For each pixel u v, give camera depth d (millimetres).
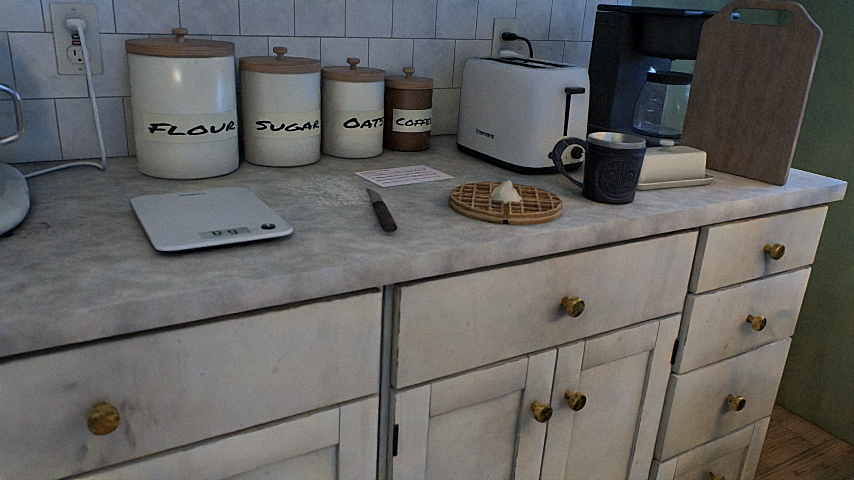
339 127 1284
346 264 807
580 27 1674
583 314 1078
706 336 1285
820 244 2046
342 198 1057
